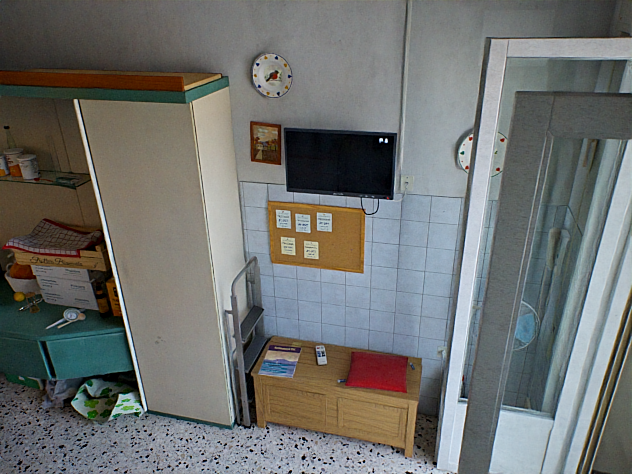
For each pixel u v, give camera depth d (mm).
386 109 2479
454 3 2208
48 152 3091
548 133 917
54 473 2914
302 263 2975
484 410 1219
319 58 2455
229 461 2959
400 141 2520
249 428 3168
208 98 2428
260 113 2654
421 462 2930
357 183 2472
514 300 1073
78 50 2764
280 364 3028
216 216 2640
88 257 2955
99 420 3193
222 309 2835
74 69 2754
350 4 2315
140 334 2994
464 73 2320
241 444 3067
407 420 2839
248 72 2575
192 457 2989
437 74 2351
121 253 2755
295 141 2459
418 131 2486
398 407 2823
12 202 3343
